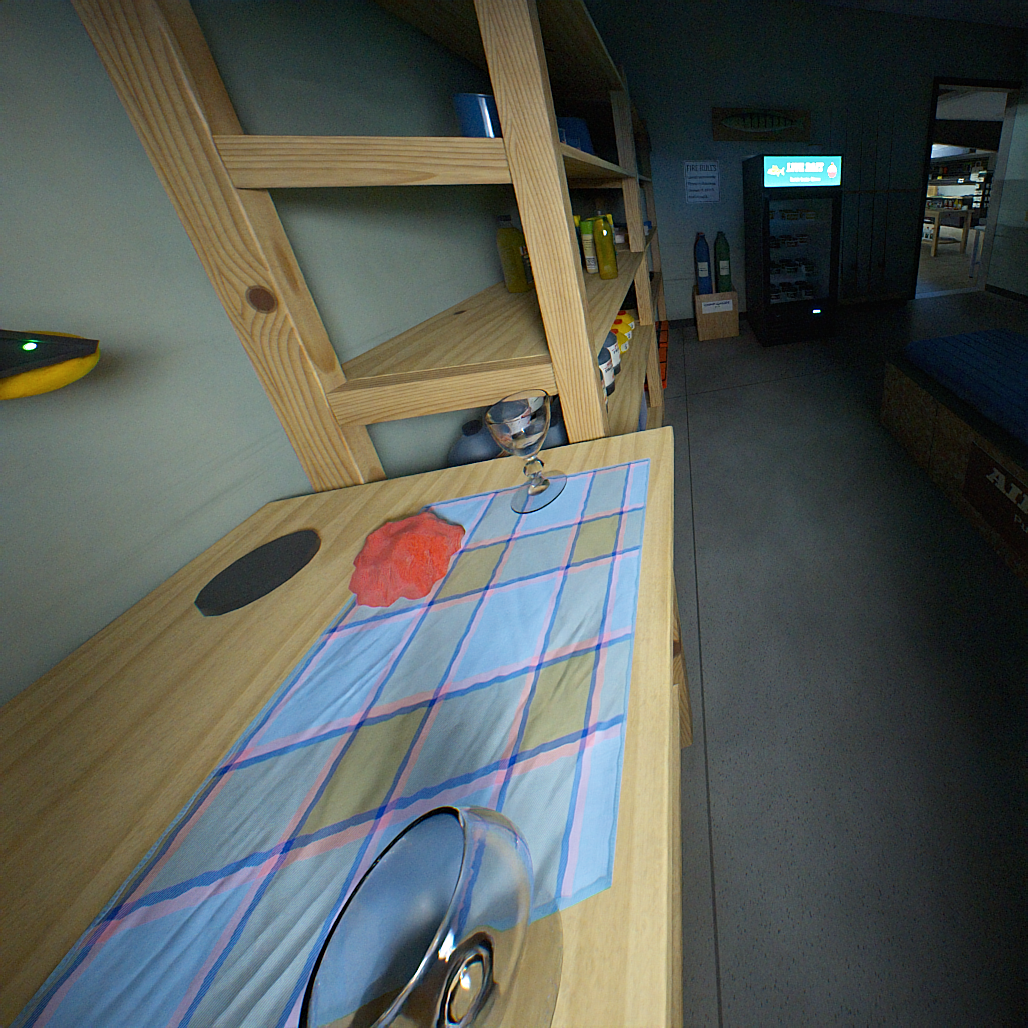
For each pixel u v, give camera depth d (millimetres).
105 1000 174
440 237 868
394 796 232
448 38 865
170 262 406
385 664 297
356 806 228
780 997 510
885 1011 500
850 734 753
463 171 454
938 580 1041
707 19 2423
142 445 373
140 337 379
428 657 301
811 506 1291
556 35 863
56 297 330
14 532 300
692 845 630
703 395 2001
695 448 1594
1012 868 602
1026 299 3350
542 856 209
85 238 349
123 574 354
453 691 280
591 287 980
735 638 918
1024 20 2941
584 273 1150
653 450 535
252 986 177
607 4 2252
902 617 954
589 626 320
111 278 363
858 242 3226
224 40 474
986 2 2630
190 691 284
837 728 762
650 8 2319
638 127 2153
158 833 221
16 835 221
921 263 5165
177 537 392
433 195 856
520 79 444
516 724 262
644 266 1562
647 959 181
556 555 383
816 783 692
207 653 308
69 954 185
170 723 267
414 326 720
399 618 329
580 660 297
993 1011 498
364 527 422
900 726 762
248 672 295
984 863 607
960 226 8999
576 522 421
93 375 347
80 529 332
